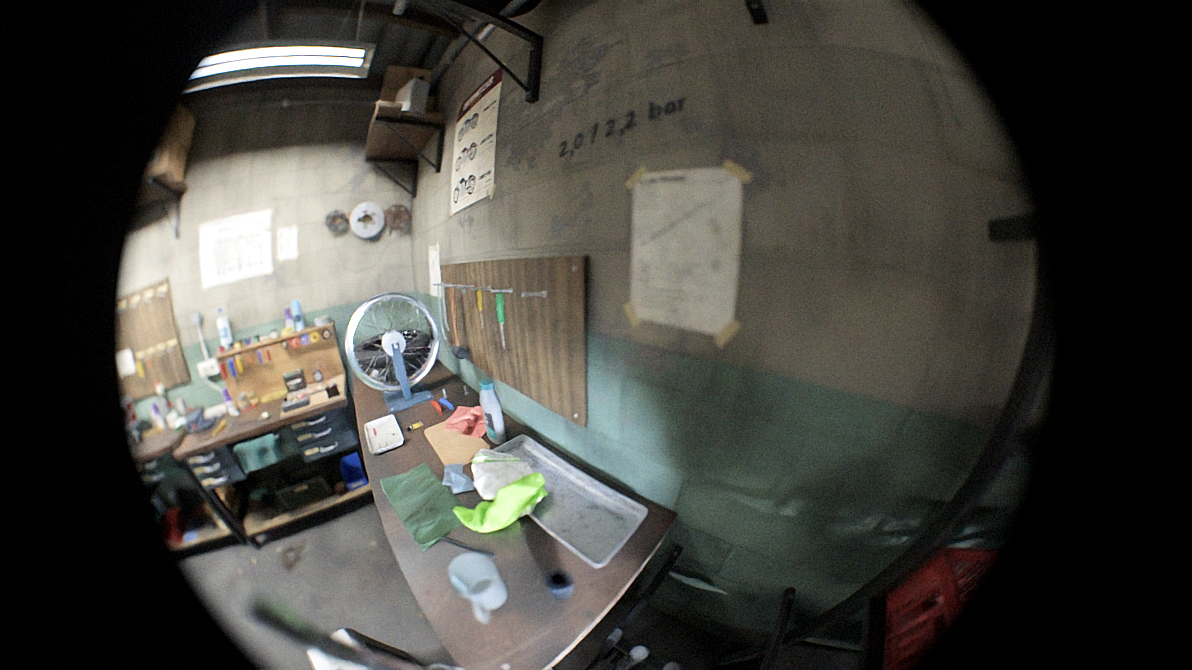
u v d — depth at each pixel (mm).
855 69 110
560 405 733
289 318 928
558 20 410
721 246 378
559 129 534
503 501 528
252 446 473
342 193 1084
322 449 859
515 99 607
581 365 638
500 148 702
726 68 257
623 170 461
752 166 307
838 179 220
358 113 926
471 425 901
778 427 368
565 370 682
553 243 634
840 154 203
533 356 765
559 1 376
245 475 429
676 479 538
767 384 374
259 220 643
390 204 1393
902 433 197
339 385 1053
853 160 191
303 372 933
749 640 405
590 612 307
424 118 850
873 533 207
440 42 868
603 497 622
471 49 723
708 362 444
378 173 1240
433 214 1199
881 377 229
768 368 369
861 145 171
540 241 664
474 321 995
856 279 242
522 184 667
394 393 1074
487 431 837
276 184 667
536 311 708
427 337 1483
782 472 367
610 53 376
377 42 613
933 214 117
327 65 329
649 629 619
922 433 164
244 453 425
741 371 404
